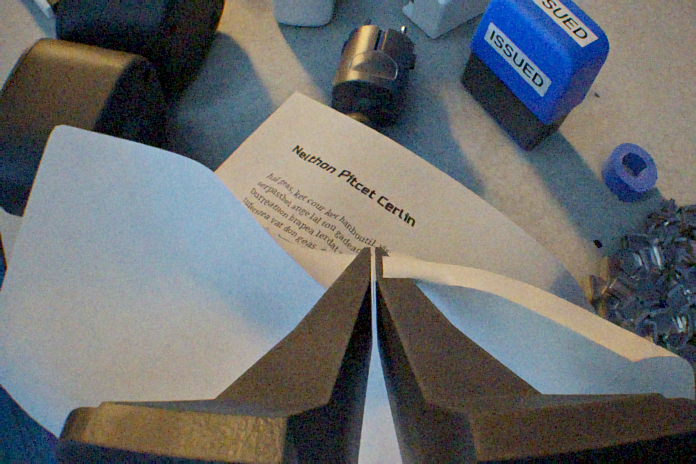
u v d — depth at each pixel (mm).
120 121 182
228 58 265
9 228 200
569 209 273
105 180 148
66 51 175
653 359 106
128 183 149
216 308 149
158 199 149
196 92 253
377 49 244
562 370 119
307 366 78
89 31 194
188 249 150
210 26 253
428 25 290
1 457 778
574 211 274
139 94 193
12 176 158
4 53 234
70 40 195
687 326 247
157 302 145
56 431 120
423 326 91
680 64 342
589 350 115
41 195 142
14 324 127
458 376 78
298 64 273
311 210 191
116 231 146
